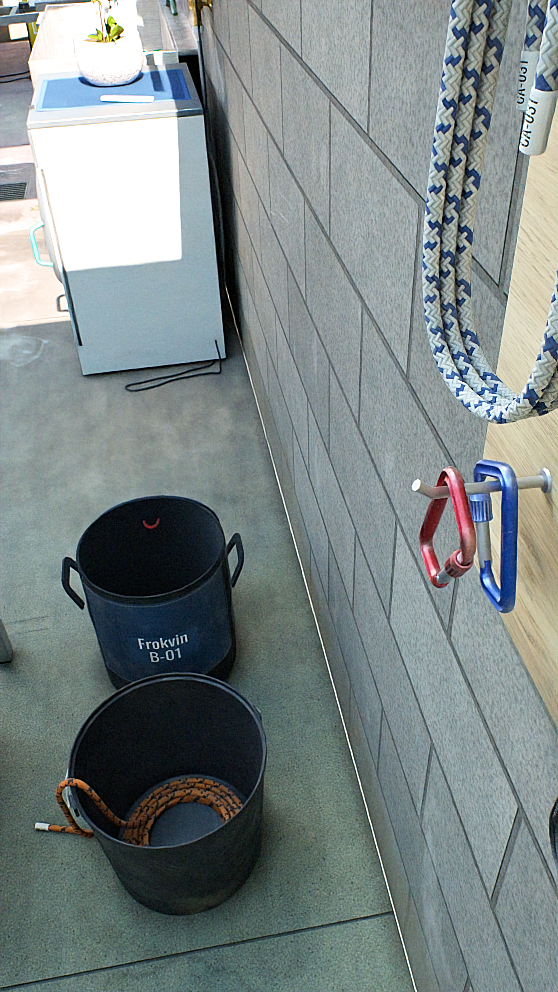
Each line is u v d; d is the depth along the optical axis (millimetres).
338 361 1253
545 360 401
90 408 2692
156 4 3821
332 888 1458
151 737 1545
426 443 852
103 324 2721
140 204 2491
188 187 2483
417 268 802
